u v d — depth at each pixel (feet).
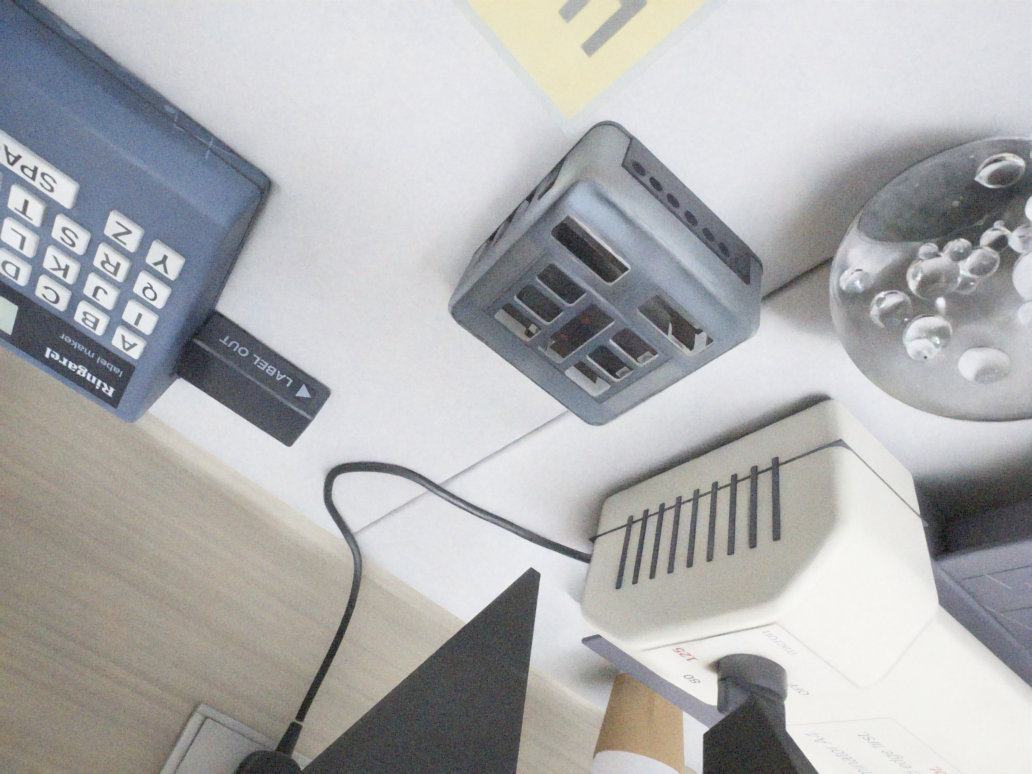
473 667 0.180
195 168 0.811
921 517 0.825
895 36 0.581
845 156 0.662
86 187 0.825
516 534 1.298
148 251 0.868
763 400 0.913
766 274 0.779
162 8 0.762
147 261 0.868
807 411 0.857
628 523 1.010
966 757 0.822
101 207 0.839
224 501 1.521
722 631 0.752
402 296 0.972
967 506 0.940
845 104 0.630
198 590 1.401
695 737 1.812
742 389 0.910
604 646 1.244
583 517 1.230
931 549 0.827
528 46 0.673
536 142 0.747
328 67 0.755
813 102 0.636
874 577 0.712
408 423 1.183
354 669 1.543
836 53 0.603
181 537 1.426
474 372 1.041
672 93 0.668
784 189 0.703
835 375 0.849
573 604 1.476
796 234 0.734
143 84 0.823
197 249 0.851
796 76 0.625
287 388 1.111
